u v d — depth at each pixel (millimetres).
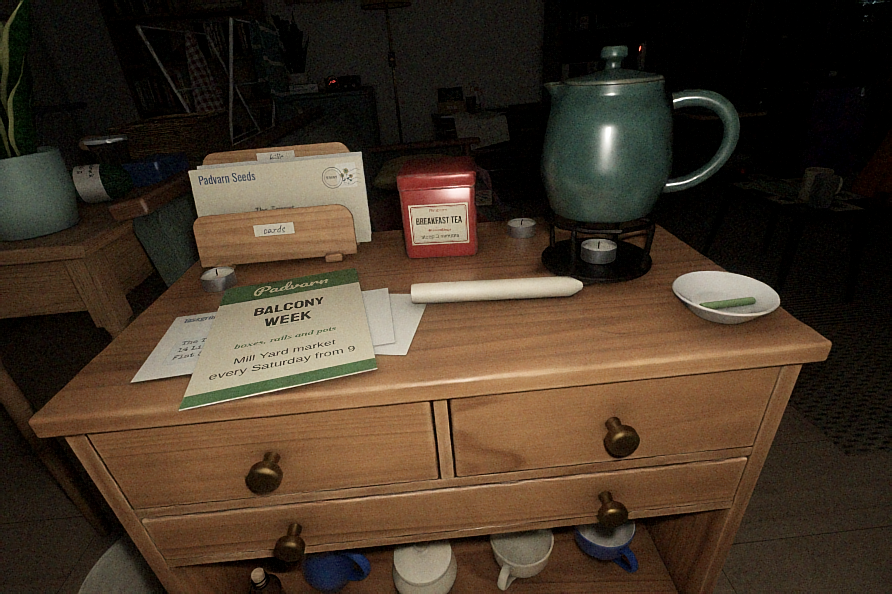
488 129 3017
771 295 386
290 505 419
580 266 492
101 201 932
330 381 355
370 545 456
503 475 418
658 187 421
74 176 887
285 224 561
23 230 730
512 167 3189
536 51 3288
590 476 425
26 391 1631
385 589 626
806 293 1834
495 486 423
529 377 349
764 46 2986
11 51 663
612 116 388
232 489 401
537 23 3202
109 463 377
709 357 352
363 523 435
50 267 753
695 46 2942
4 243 732
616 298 438
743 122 2688
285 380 351
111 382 375
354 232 568
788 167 3300
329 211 560
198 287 533
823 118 3096
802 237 2331
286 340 403
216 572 540
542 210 3044
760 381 380
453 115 3012
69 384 377
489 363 361
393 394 348
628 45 3239
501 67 3323
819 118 3094
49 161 731
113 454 373
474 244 548
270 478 360
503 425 385
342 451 387
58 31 3037
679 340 370
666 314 406
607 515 412
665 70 2981
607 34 3244
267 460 375
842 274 1952
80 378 383
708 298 410
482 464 406
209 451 378
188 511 414
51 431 344
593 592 603
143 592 812
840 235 2319
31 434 908
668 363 351
